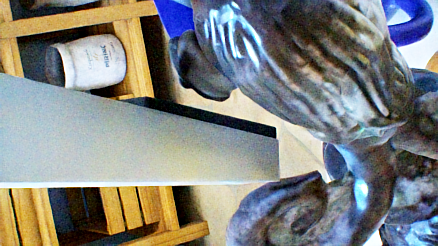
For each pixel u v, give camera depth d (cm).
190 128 10.8
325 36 9.0
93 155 9.1
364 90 10.2
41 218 233.0
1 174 8.0
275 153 12.8
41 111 8.5
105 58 248.6
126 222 251.2
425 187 15.7
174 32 46.1
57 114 8.7
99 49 248.7
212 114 11.5
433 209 15.9
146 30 265.1
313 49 9.0
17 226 245.9
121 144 9.6
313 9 8.7
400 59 12.0
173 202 250.9
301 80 9.4
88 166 9.1
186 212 267.4
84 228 265.5
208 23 8.9
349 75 9.6
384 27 10.1
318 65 9.2
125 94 259.2
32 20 228.9
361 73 9.9
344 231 14.1
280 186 13.0
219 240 252.9
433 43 46.1
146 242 245.8
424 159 15.5
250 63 9.1
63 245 272.0
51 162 8.6
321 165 202.8
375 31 9.7
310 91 9.6
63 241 272.0
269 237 13.7
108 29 260.1
